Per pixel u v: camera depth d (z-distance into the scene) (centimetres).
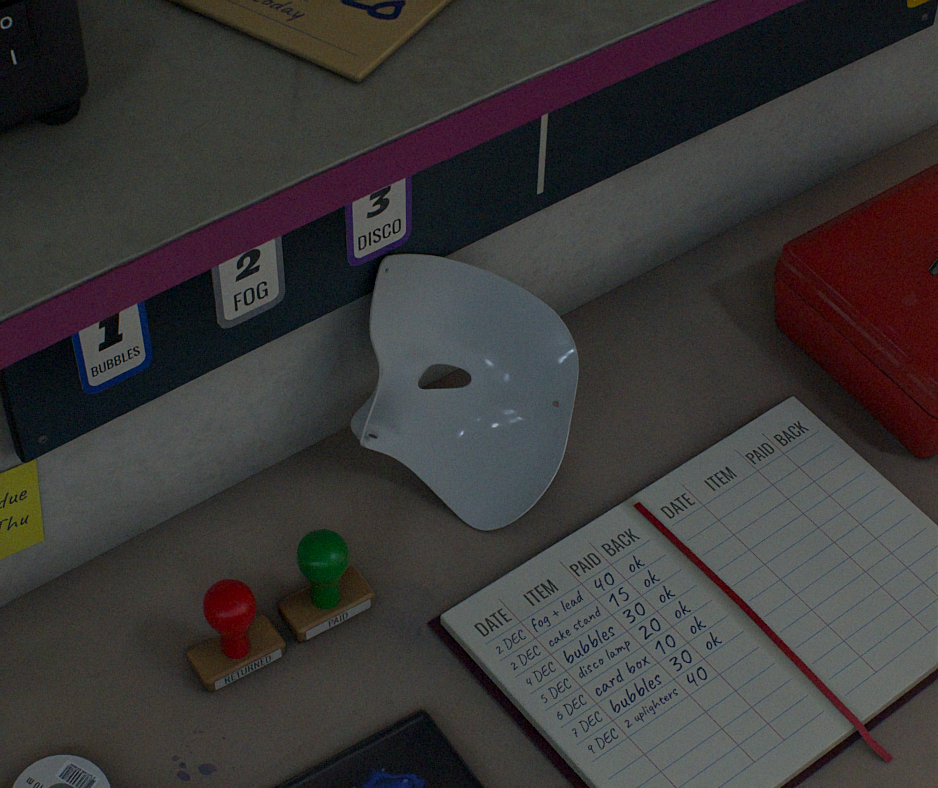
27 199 63.8
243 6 70.4
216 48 69.4
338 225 108.8
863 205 128.8
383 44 69.0
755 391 127.8
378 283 113.7
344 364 120.2
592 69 70.2
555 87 69.6
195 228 63.1
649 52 71.7
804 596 115.1
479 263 121.9
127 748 108.3
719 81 122.6
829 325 124.9
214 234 63.6
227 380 113.9
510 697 110.5
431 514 120.3
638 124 120.3
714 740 108.2
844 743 109.3
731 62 122.0
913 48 137.3
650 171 126.9
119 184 64.4
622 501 121.4
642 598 114.8
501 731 109.8
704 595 115.0
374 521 119.9
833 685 110.8
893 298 122.5
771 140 133.7
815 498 120.2
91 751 108.1
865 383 124.7
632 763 107.1
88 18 70.6
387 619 114.9
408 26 69.7
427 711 110.6
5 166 64.9
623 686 110.6
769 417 124.6
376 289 113.9
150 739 108.8
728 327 131.7
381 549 118.4
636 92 117.9
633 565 116.4
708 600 114.8
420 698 111.2
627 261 132.5
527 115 69.7
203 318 106.9
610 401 126.9
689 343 130.6
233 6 70.4
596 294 132.9
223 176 64.7
